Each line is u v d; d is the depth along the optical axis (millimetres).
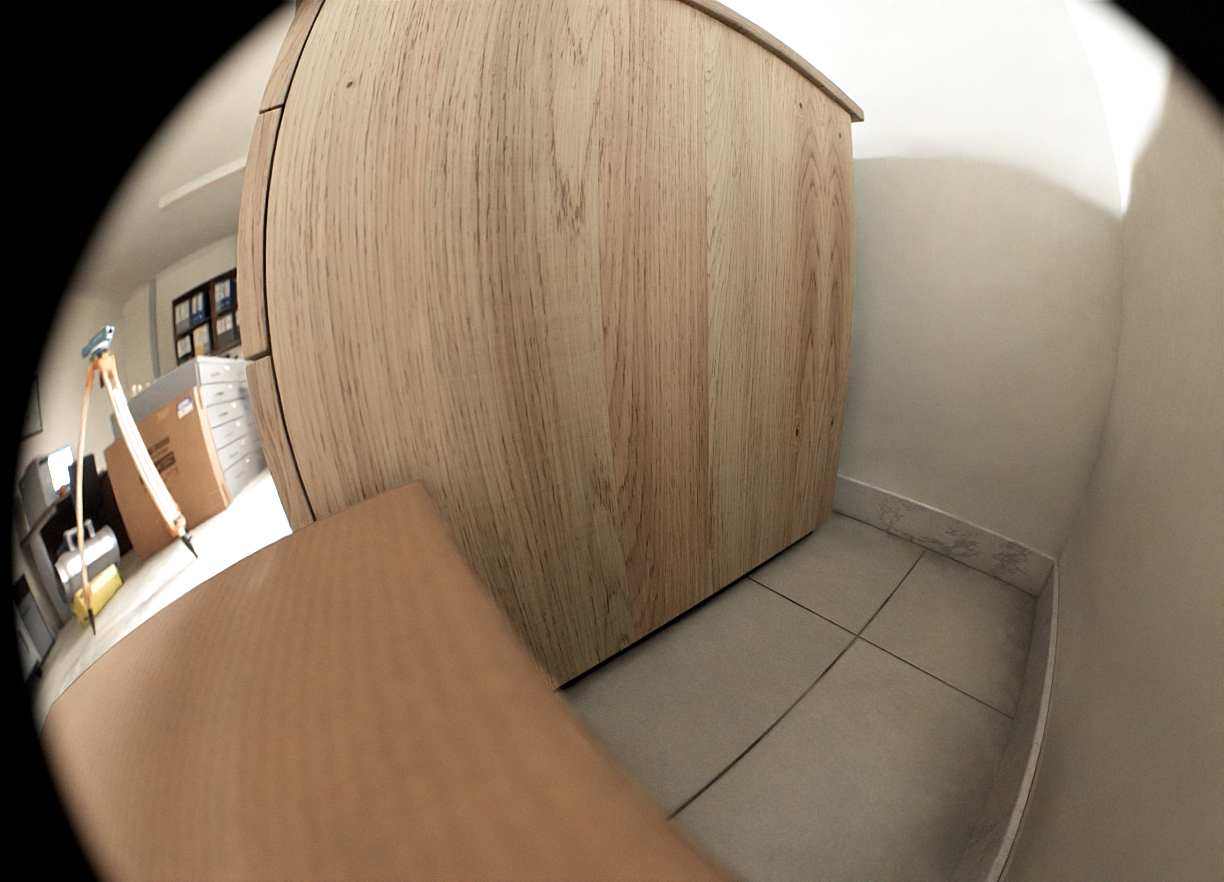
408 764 52
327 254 105
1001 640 422
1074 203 213
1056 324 332
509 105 119
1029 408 416
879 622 472
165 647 51
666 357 303
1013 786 208
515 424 239
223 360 975
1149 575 142
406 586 98
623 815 50
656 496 357
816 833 256
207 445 853
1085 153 147
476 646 80
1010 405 437
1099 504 305
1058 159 186
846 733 338
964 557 573
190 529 852
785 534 557
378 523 136
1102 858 69
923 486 598
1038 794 174
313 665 67
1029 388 404
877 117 328
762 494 477
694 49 152
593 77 135
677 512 384
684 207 245
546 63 109
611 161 188
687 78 171
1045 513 450
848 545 636
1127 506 211
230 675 56
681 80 170
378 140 83
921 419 556
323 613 85
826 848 244
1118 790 88
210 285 1120
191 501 830
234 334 1654
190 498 821
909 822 251
